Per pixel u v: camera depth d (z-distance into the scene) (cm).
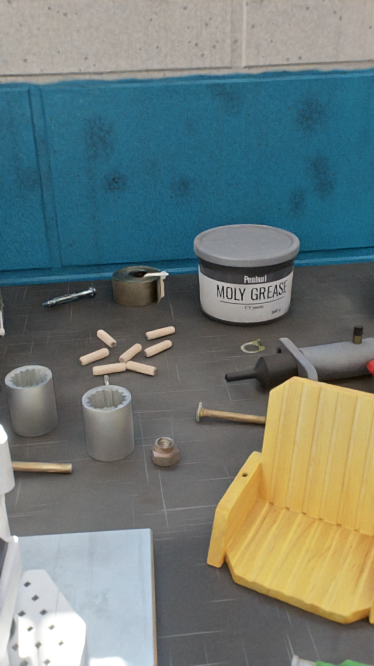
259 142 78.8
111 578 37.8
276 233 71.3
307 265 86.7
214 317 69.5
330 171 81.3
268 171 80.5
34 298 76.4
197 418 52.9
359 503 41.2
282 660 34.6
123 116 75.7
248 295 66.6
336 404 40.8
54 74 73.1
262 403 55.8
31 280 83.4
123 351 64.5
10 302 75.6
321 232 84.8
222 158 79.1
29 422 51.7
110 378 60.0
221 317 68.8
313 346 58.4
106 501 45.5
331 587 37.7
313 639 35.7
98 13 70.8
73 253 82.3
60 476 48.0
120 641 34.2
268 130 78.3
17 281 83.2
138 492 46.3
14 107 74.0
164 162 78.5
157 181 79.5
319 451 41.7
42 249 81.7
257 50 74.2
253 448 50.4
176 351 64.3
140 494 46.1
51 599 34.8
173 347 65.0
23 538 40.8
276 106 77.1
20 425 52.1
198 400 56.4
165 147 77.8
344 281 78.5
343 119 78.7
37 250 81.7
